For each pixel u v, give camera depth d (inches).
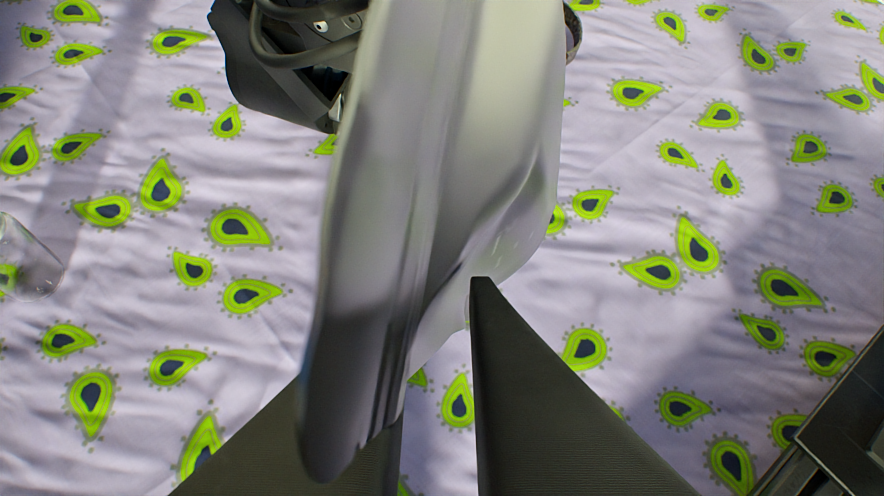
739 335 15.89
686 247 17.13
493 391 3.27
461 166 3.21
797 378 15.40
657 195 17.95
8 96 18.20
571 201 17.64
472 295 4.34
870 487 12.76
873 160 19.24
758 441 14.54
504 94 3.71
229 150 17.73
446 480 13.66
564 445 2.88
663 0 22.40
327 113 11.62
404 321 2.17
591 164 18.35
